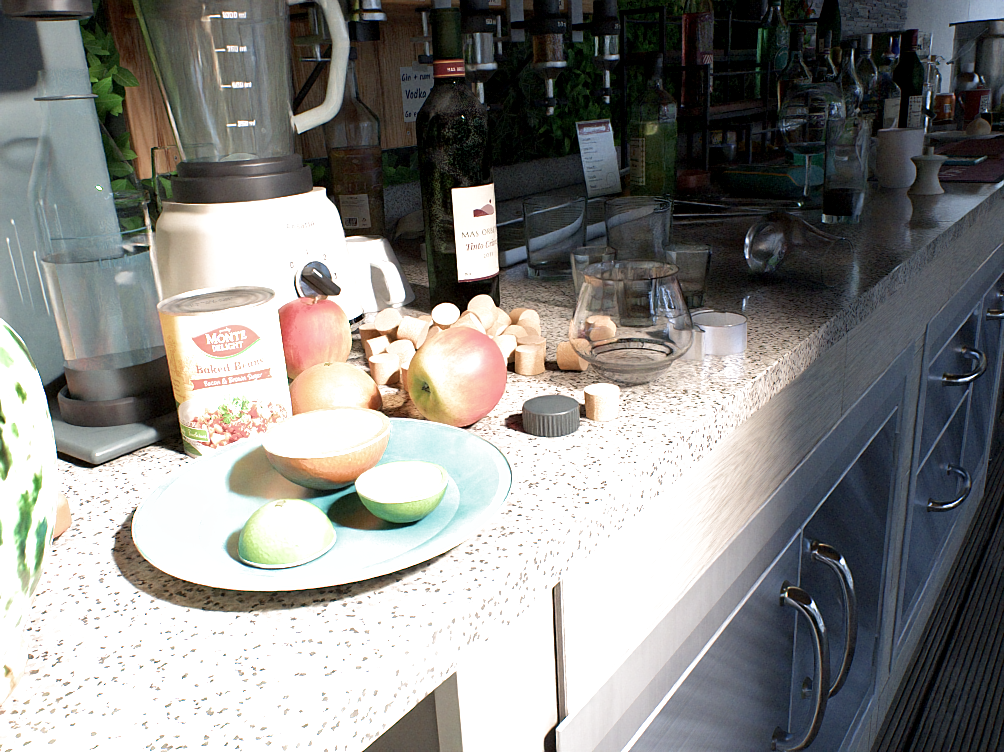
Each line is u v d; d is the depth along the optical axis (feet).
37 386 1.113
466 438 1.770
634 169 5.320
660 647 2.160
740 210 4.828
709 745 2.607
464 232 2.824
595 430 1.916
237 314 1.787
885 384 3.790
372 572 1.296
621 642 2.001
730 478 2.425
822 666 2.970
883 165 5.310
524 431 1.934
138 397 1.989
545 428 1.886
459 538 1.379
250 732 1.063
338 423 1.687
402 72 4.897
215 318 1.771
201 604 1.340
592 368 2.329
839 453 3.318
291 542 1.395
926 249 3.649
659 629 2.137
